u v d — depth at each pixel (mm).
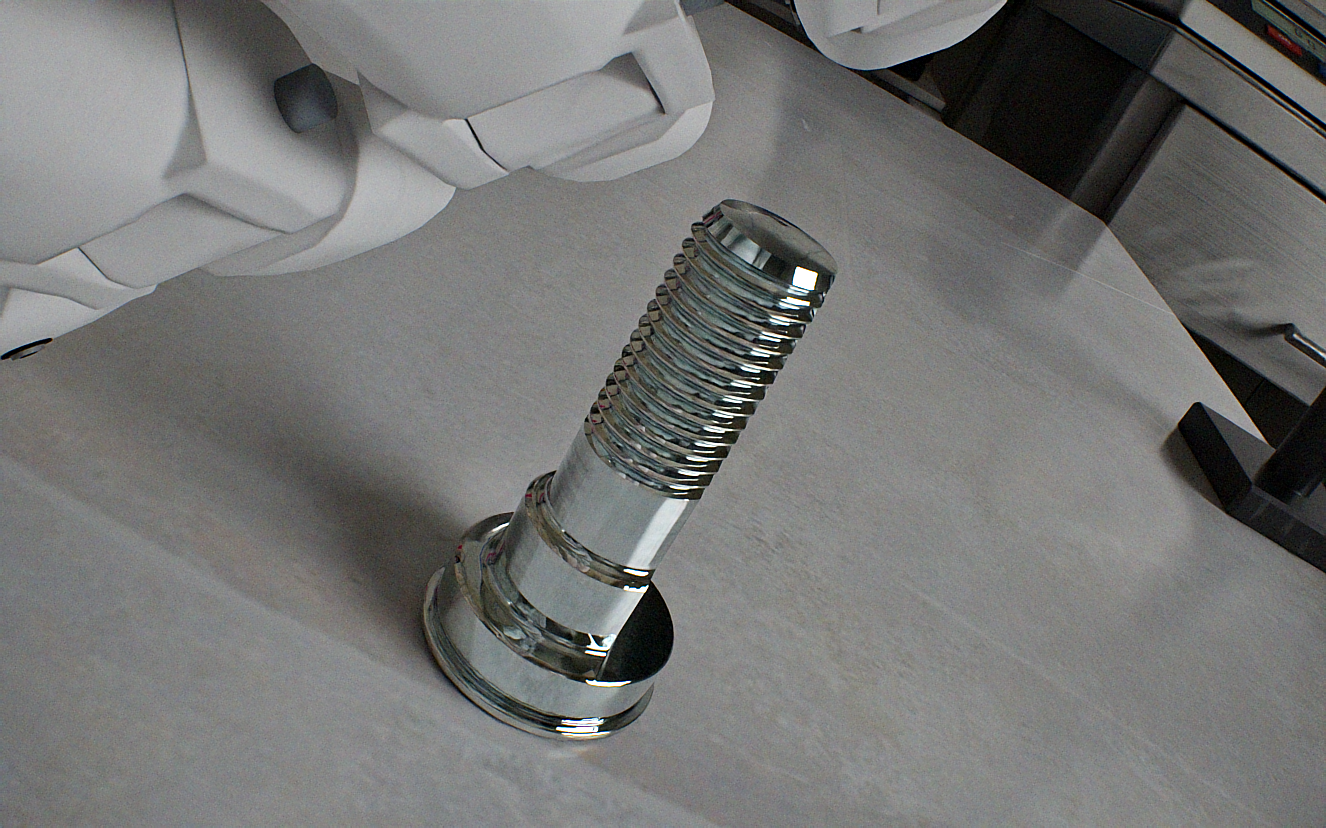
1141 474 311
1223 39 933
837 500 208
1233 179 826
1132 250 862
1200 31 932
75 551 113
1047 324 399
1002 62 1357
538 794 119
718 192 332
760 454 208
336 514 140
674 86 54
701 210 310
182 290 162
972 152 660
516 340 199
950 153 613
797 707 152
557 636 125
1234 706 217
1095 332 429
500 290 212
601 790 123
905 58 71
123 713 101
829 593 180
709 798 130
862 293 319
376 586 133
